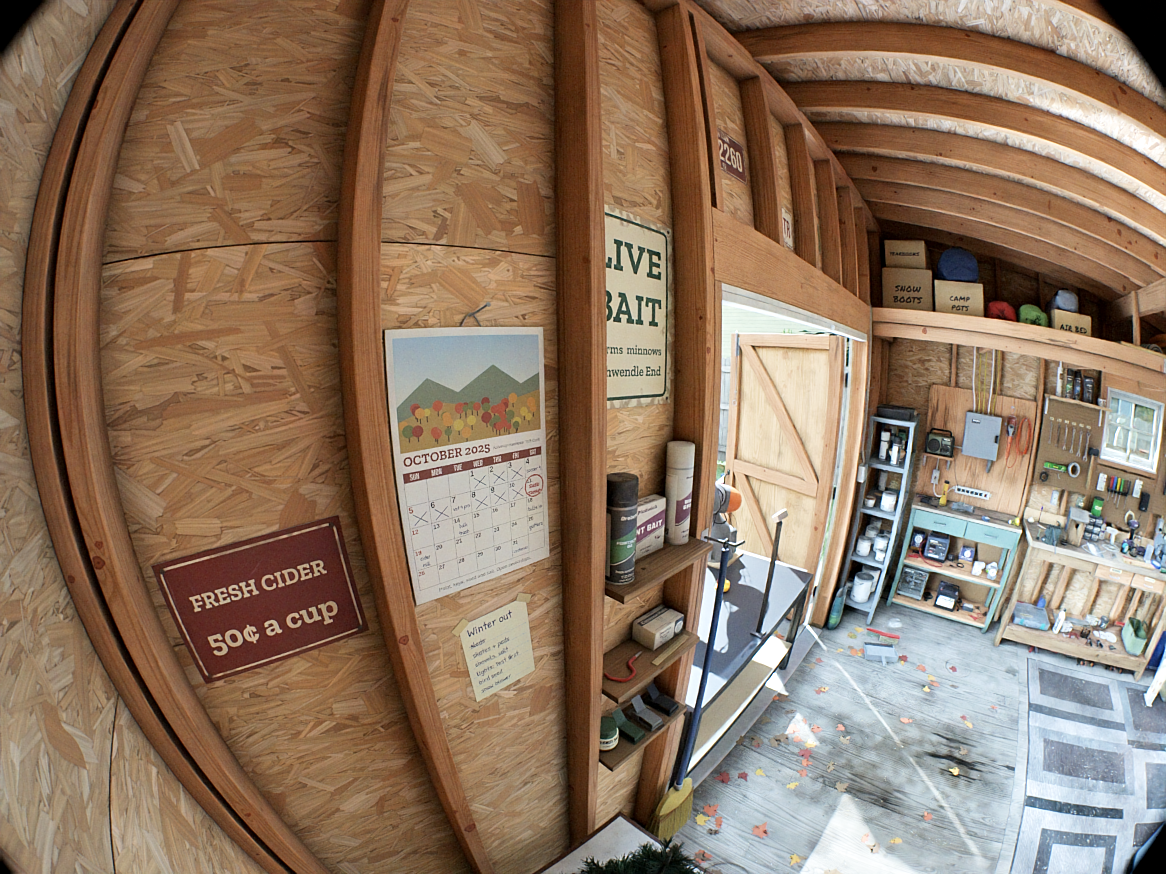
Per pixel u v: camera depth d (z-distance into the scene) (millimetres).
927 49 525
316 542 535
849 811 1262
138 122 227
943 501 2539
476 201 602
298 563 519
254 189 383
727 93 1020
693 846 1291
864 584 2715
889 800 1232
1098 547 1381
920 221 2004
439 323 609
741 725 1974
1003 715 1381
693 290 925
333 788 573
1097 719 813
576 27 554
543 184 675
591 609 821
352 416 493
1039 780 800
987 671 1788
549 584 856
